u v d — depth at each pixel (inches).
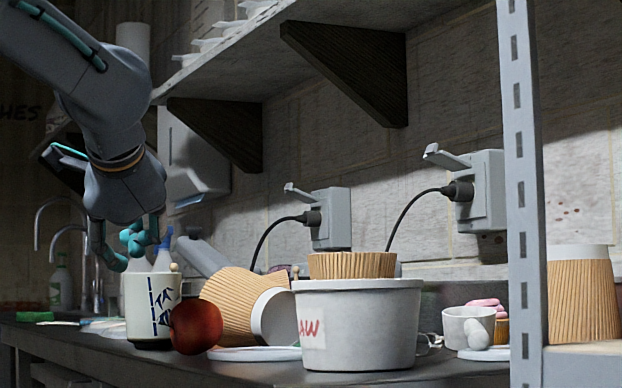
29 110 182.02
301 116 85.80
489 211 56.53
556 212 53.78
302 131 85.52
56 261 181.91
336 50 66.90
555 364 26.54
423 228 66.78
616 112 49.32
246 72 81.24
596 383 24.91
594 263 38.53
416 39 68.47
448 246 63.85
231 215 101.43
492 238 59.40
